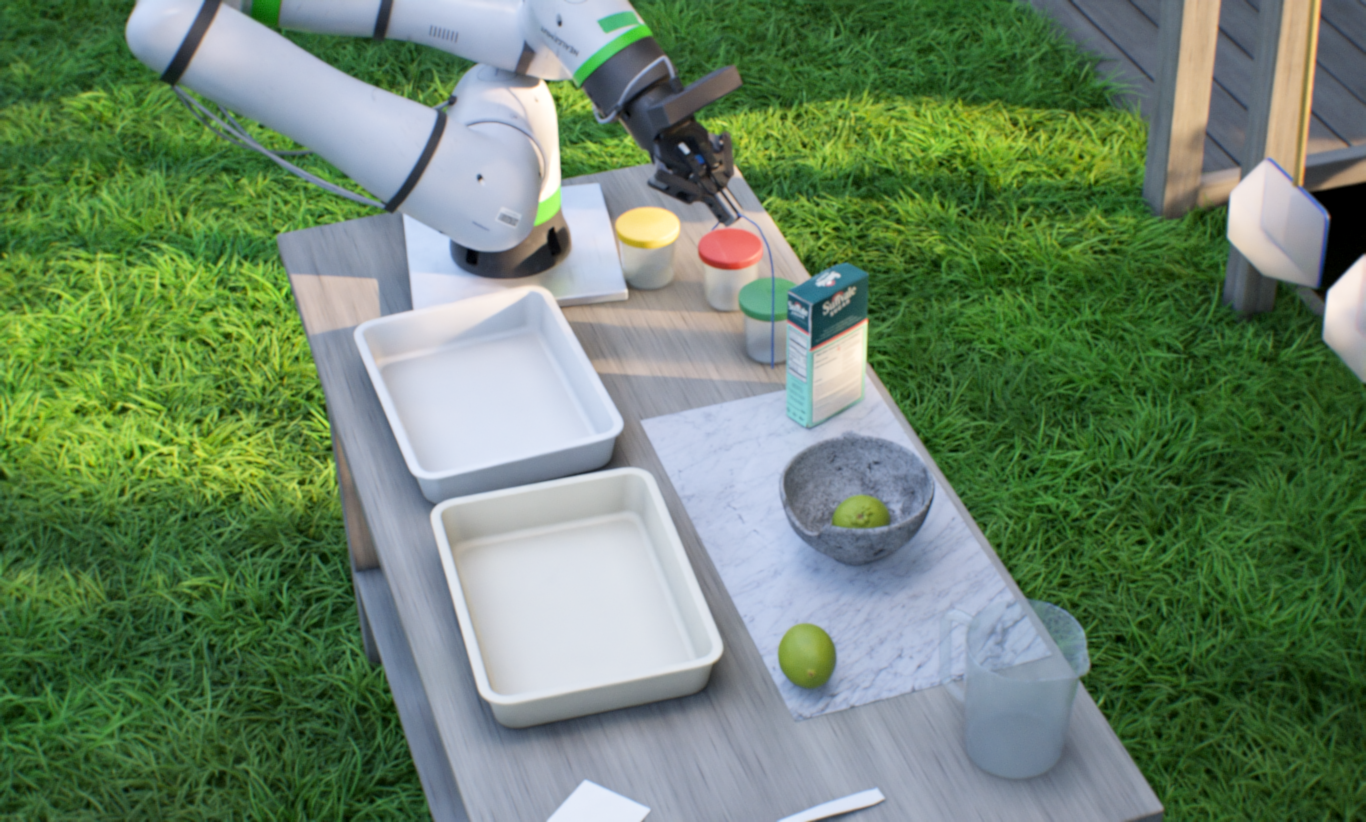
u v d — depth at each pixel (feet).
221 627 11.062
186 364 12.857
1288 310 13.236
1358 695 10.568
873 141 14.810
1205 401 12.467
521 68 8.667
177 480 12.056
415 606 7.616
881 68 15.675
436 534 7.643
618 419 8.145
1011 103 15.195
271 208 14.283
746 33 16.046
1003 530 11.567
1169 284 13.395
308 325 8.994
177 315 13.270
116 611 11.259
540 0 8.202
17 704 10.568
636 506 7.943
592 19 8.165
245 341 13.221
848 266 8.203
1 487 12.062
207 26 7.954
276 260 13.715
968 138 14.827
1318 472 11.829
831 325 8.149
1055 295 13.312
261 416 12.563
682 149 8.229
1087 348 12.833
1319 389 12.504
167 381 12.851
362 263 9.354
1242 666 10.701
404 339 8.750
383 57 15.866
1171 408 12.455
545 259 9.159
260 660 10.957
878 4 16.566
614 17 8.184
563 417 8.439
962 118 15.041
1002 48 15.774
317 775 10.126
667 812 6.826
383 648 10.029
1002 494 11.775
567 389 8.577
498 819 6.814
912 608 7.549
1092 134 14.879
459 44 8.611
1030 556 11.294
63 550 11.697
